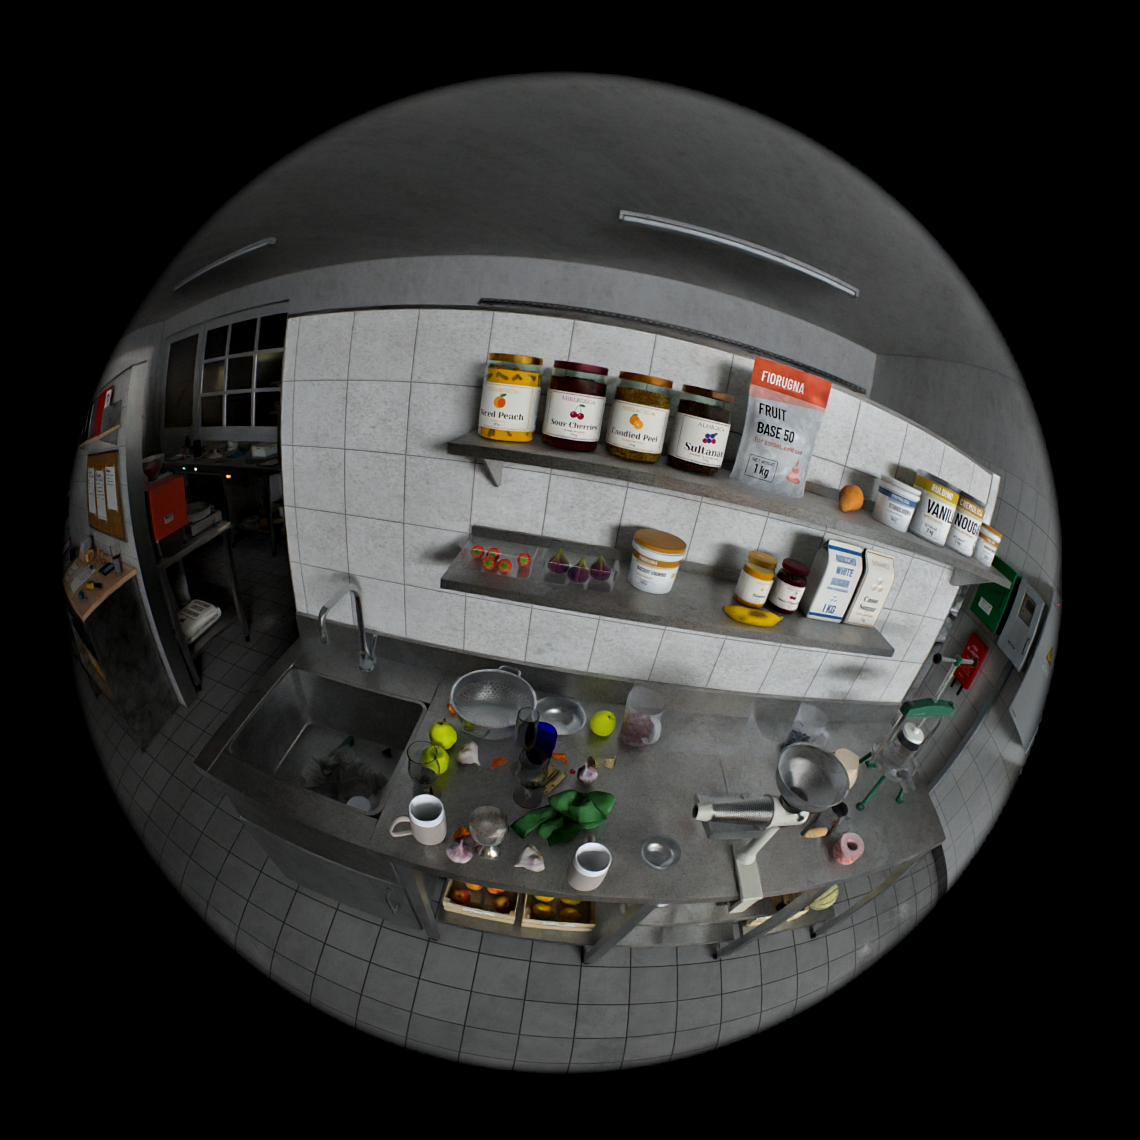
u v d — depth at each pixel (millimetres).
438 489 1131
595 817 931
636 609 935
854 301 1951
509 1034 792
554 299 3138
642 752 1190
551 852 858
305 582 1300
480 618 1295
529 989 1030
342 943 1021
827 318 2609
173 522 1658
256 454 3605
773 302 2768
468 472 1105
